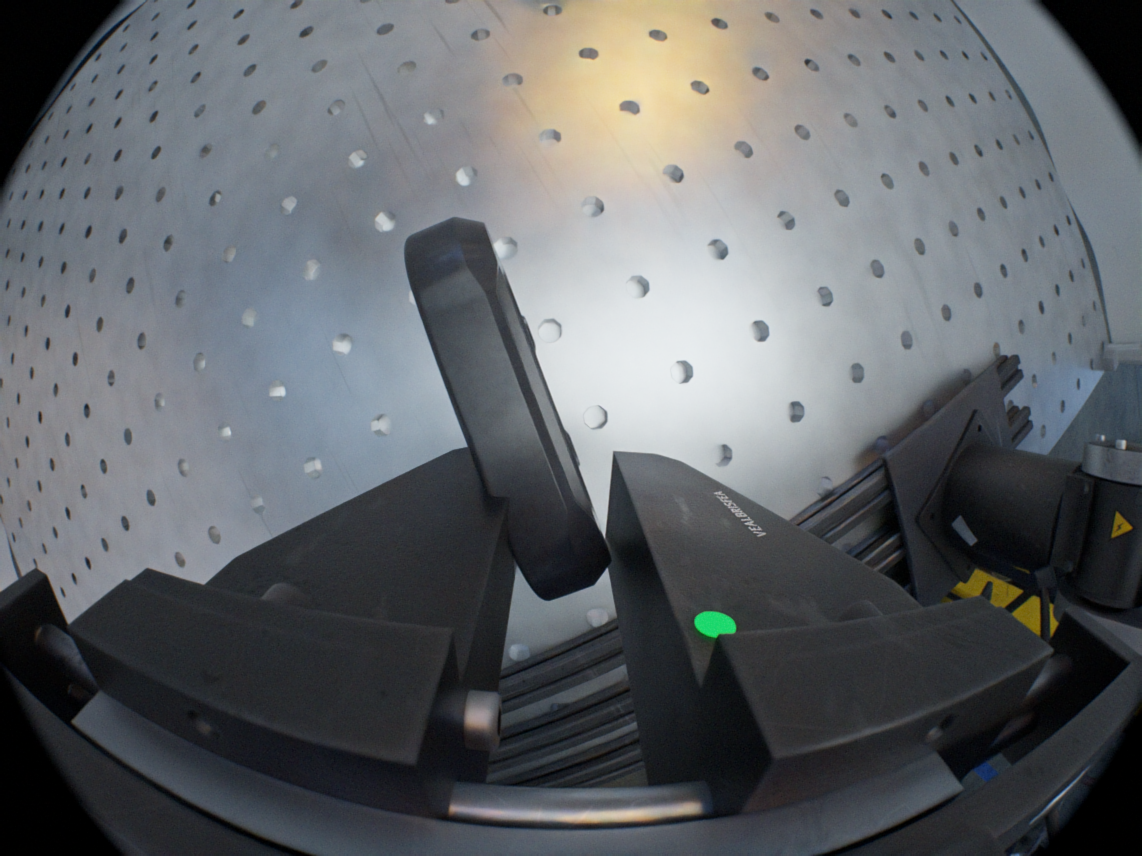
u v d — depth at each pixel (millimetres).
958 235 233
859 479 234
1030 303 242
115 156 188
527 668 232
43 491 207
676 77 215
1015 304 241
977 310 239
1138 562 78
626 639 70
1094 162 178
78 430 207
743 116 219
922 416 242
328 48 198
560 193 219
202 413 216
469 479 79
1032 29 153
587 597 239
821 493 249
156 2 163
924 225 231
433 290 69
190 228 204
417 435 226
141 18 164
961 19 214
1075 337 250
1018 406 240
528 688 224
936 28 215
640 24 210
